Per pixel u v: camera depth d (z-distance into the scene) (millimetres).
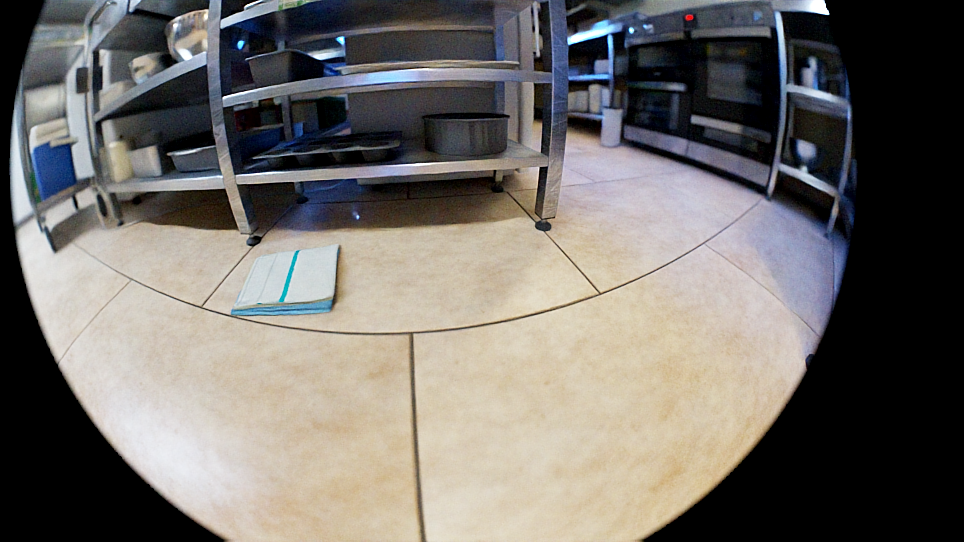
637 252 380
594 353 210
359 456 117
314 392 182
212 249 424
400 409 176
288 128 645
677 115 932
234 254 422
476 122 463
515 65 426
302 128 1031
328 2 389
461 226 563
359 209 668
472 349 253
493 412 167
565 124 444
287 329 267
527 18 649
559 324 270
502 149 510
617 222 505
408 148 577
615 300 284
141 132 637
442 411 174
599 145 1427
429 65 409
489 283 373
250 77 737
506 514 53
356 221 599
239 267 383
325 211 655
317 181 919
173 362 137
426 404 183
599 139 1652
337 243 499
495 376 212
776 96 276
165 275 294
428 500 76
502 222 570
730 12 399
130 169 427
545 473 87
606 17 1855
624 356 189
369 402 182
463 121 460
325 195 774
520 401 175
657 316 225
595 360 200
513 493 74
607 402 141
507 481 89
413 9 489
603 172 886
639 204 578
